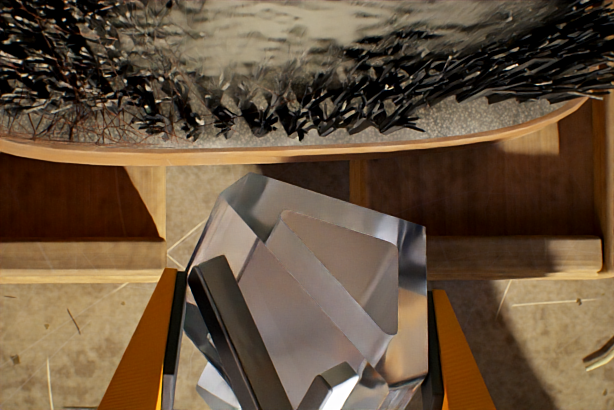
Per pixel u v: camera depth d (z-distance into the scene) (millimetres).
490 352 507
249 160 463
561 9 421
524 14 416
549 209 480
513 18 429
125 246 452
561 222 480
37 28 407
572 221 481
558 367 509
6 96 395
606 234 469
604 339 512
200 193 500
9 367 489
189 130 402
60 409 489
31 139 398
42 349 490
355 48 410
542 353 509
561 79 423
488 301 508
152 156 442
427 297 286
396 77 449
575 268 468
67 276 462
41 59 400
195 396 495
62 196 463
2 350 489
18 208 461
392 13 418
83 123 403
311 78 446
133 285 495
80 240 451
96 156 440
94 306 493
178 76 441
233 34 443
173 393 262
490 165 479
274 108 440
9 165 462
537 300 510
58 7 406
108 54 430
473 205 477
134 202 465
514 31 423
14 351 489
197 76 422
